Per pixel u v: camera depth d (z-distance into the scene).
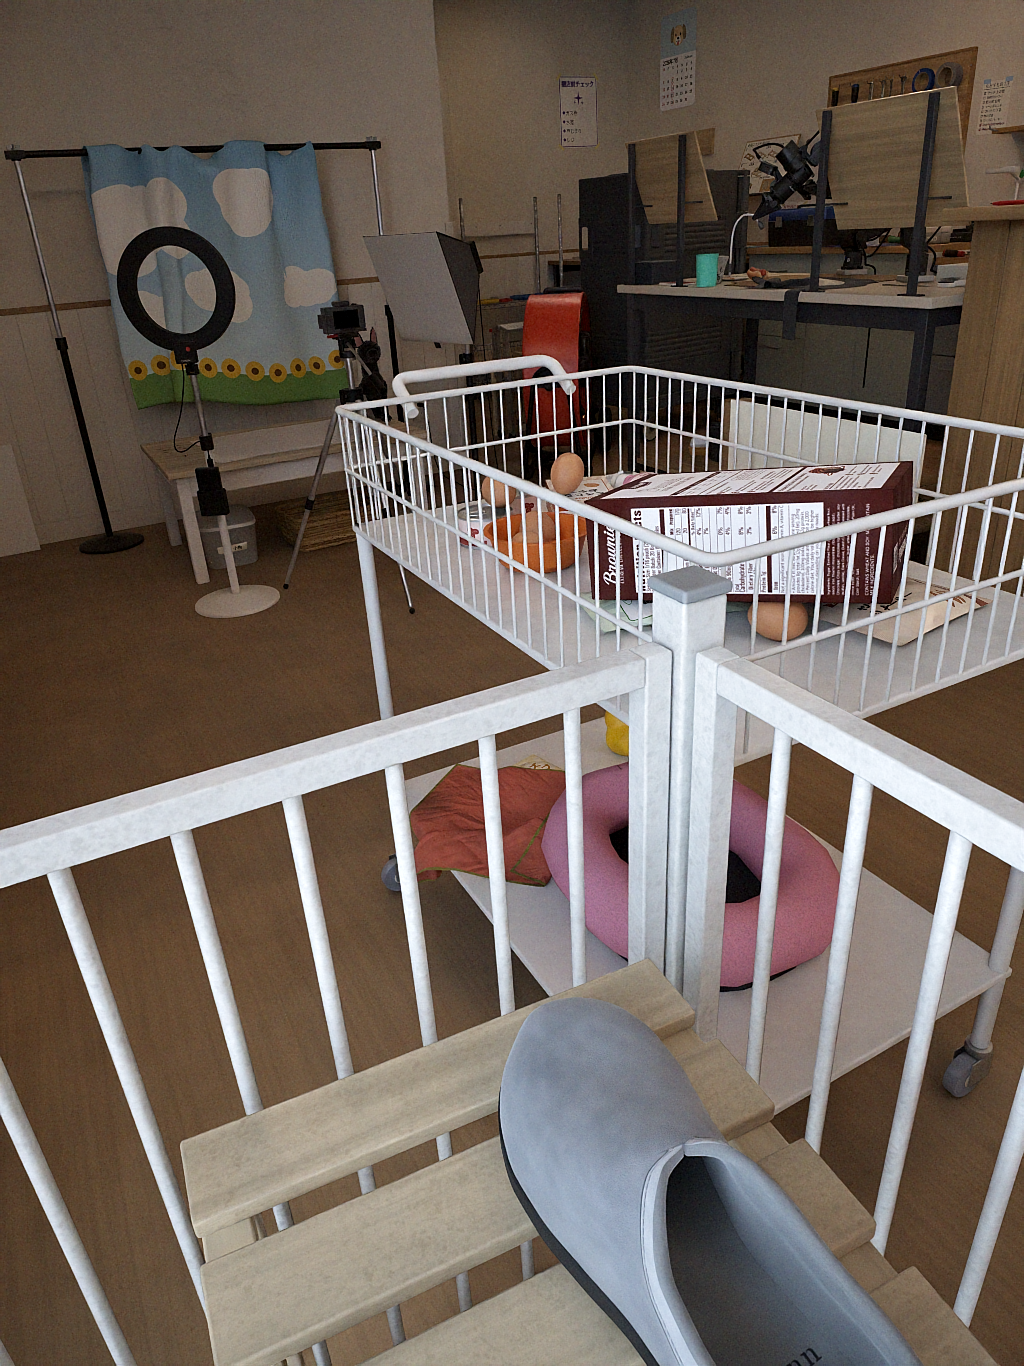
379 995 1.346
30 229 3.024
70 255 3.273
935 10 4.167
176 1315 0.951
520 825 1.319
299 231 3.417
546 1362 0.360
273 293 3.398
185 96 3.259
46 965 1.440
